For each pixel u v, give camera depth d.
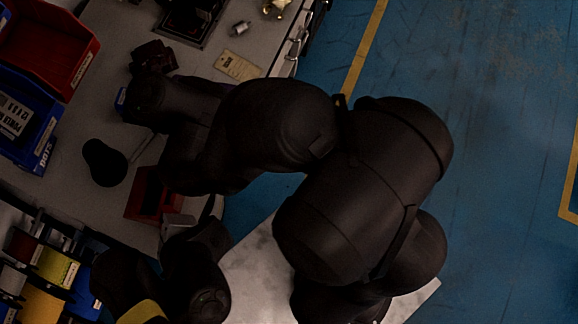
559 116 2.393
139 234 1.217
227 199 2.170
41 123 1.056
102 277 0.740
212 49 1.362
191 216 0.982
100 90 1.310
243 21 1.359
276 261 1.185
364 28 2.439
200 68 1.345
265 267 1.180
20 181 1.228
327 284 0.523
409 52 2.421
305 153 0.552
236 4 1.405
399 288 0.588
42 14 1.062
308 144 0.548
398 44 2.428
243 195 2.180
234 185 0.693
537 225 2.229
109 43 1.349
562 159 2.330
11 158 0.990
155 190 1.169
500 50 2.468
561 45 2.514
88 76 1.319
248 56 1.363
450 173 2.268
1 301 1.148
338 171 0.519
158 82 0.803
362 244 0.508
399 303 1.176
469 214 2.222
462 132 2.327
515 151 2.321
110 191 1.240
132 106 0.806
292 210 0.515
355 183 0.509
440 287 2.126
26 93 1.072
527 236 2.212
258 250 1.189
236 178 0.687
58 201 1.223
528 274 2.163
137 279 0.722
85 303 1.706
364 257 0.518
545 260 2.186
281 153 0.550
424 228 0.578
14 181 1.227
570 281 2.165
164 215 0.958
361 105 0.587
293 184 2.207
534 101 2.403
